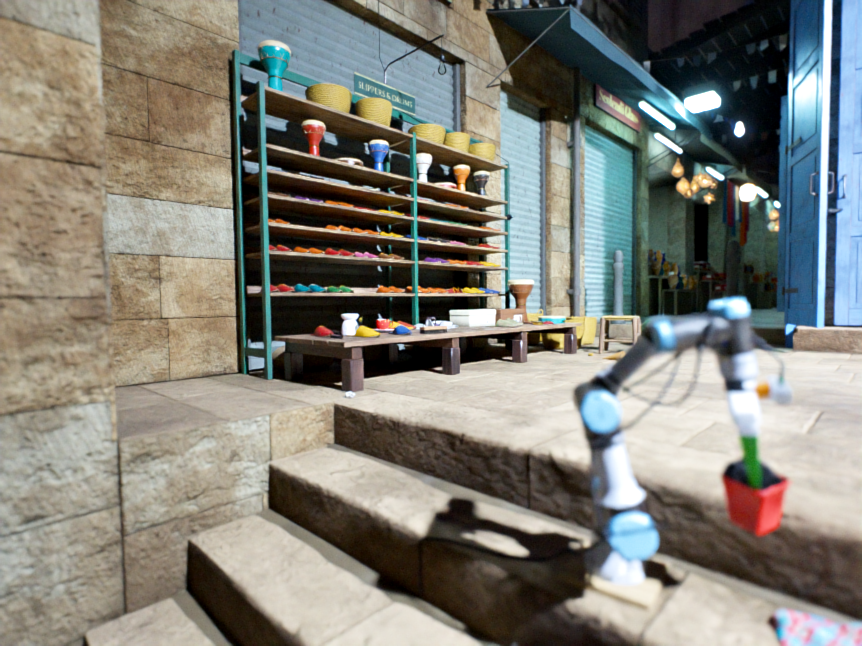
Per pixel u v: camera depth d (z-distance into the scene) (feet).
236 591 4.629
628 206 24.951
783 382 2.913
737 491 3.019
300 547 5.275
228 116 9.734
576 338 12.844
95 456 4.936
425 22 13.621
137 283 8.644
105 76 8.230
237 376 9.539
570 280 19.900
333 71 11.993
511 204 17.458
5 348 4.418
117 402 7.106
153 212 8.801
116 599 5.097
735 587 3.386
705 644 2.847
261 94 8.845
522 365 10.708
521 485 4.715
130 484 5.122
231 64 9.751
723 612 3.130
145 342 8.758
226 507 5.862
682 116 22.414
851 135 12.314
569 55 17.591
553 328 13.098
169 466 5.391
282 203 9.568
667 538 3.779
